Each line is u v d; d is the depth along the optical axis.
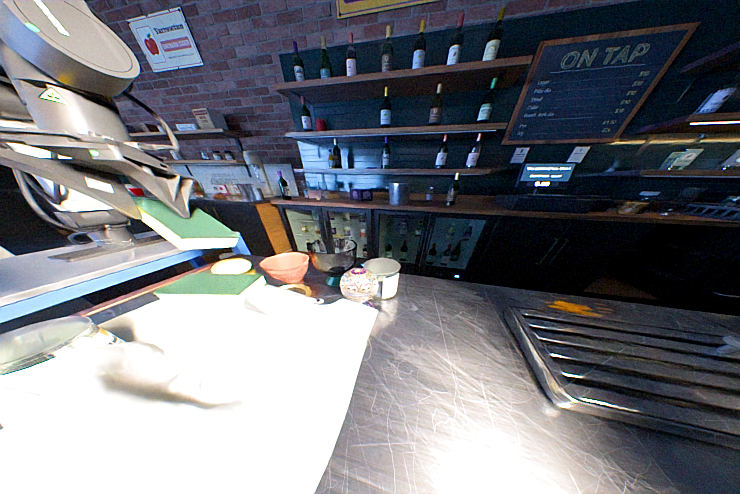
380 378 0.193
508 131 1.353
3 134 0.153
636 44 1.011
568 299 0.333
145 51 1.600
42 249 2.299
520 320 0.251
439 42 1.182
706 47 0.979
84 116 0.176
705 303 1.282
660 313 0.301
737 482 0.129
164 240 0.521
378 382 0.190
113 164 0.179
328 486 0.124
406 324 0.268
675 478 0.131
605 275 1.708
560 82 1.155
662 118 1.161
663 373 0.183
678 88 1.079
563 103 1.206
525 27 1.072
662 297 1.348
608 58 1.060
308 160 1.852
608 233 1.155
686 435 0.147
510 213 1.192
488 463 0.136
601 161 1.350
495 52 1.046
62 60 0.140
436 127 1.237
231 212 1.718
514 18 1.068
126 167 0.185
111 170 0.225
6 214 2.681
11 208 2.706
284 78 1.486
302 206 1.572
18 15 0.120
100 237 0.423
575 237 1.215
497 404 0.173
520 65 0.996
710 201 1.346
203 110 1.614
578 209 1.133
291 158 1.889
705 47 0.980
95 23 0.145
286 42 1.357
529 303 0.320
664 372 0.184
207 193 2.332
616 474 0.132
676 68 1.040
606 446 0.146
